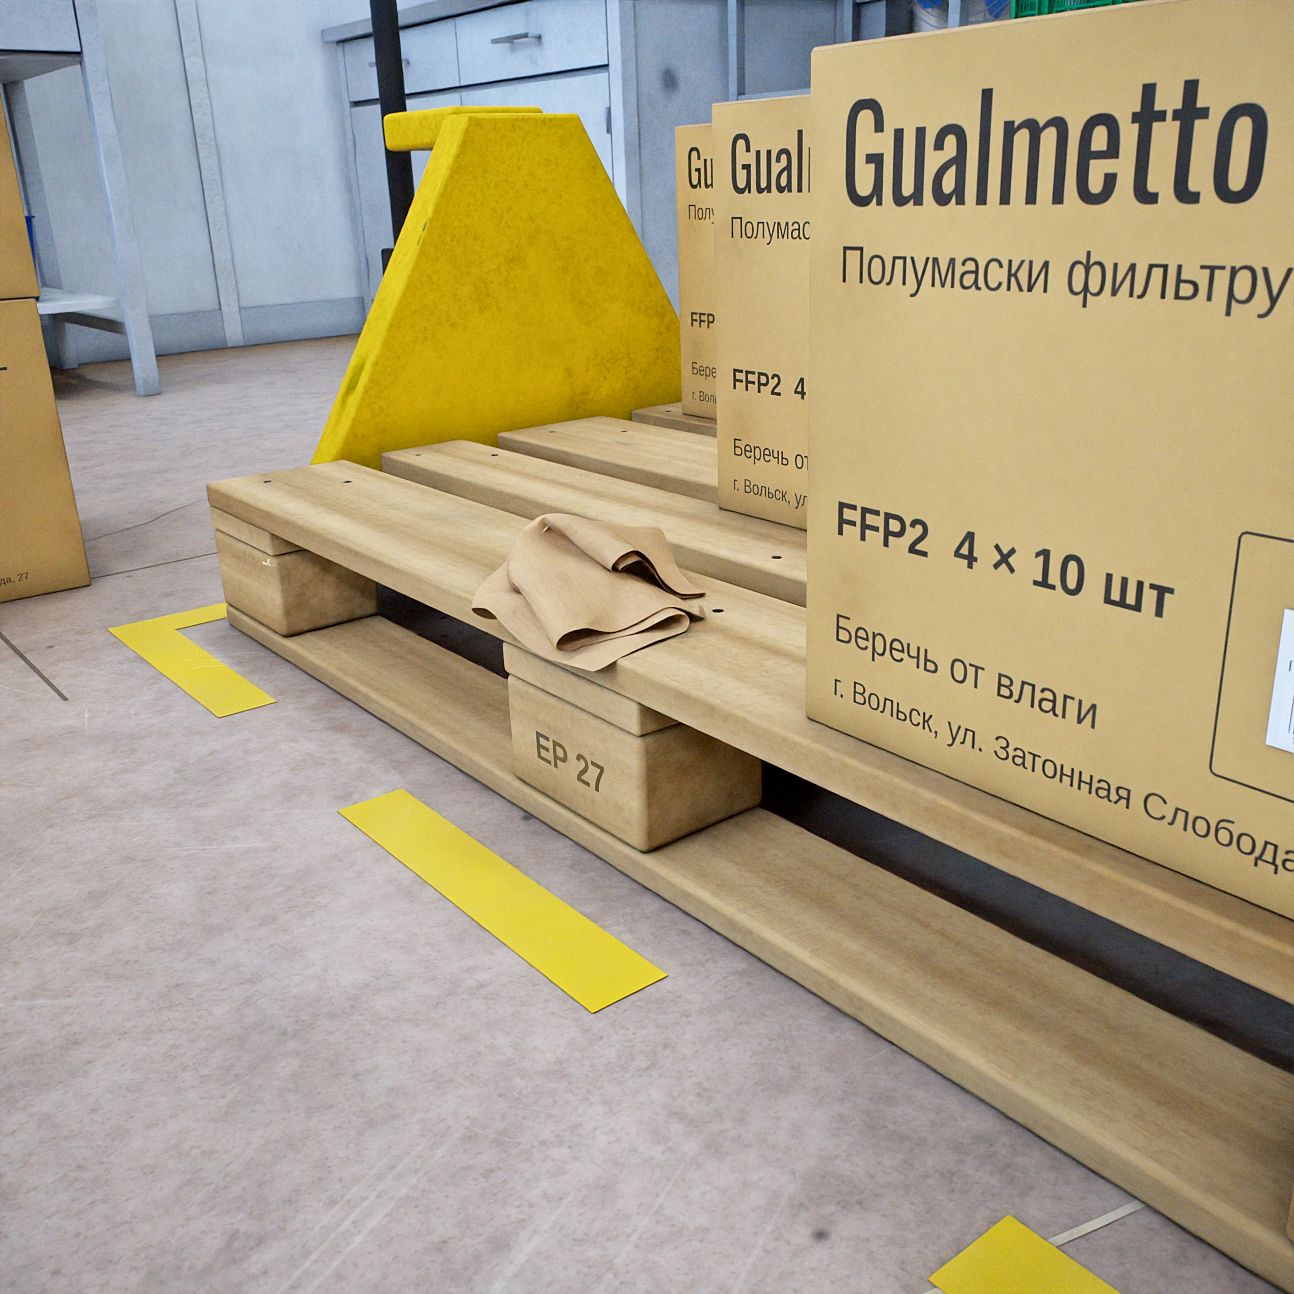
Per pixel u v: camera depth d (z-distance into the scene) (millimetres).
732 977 683
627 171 2635
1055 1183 538
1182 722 474
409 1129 583
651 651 744
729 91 2663
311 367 3069
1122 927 715
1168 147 427
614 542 793
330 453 1315
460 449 1328
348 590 1184
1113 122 440
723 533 981
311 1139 579
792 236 915
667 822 767
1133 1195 527
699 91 2705
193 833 860
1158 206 434
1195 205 424
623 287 1477
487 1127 582
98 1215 541
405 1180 553
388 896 774
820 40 2874
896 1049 623
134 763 969
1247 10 397
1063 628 506
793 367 946
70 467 2038
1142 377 454
